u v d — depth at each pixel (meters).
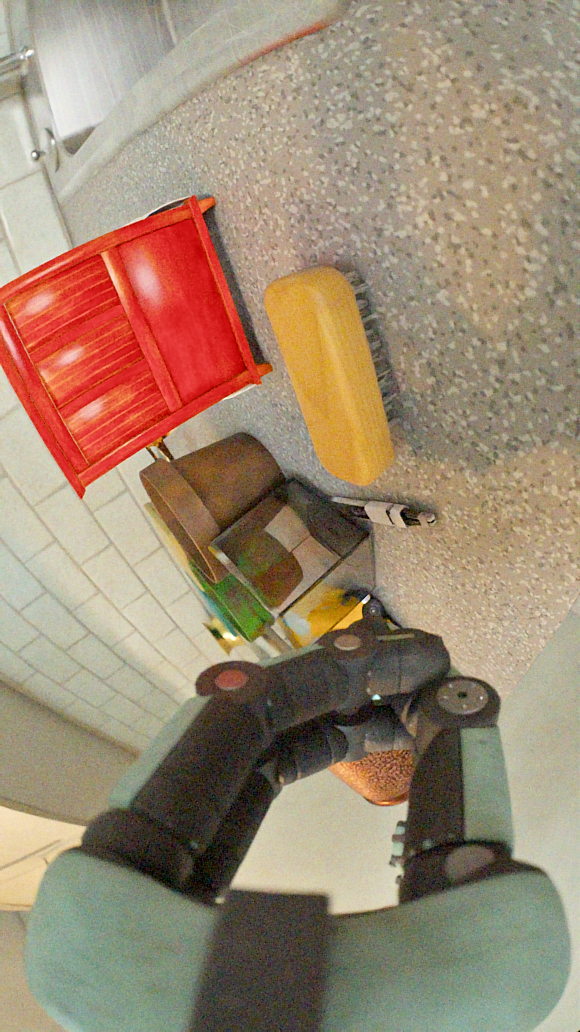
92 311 0.174
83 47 0.191
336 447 0.178
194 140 0.156
